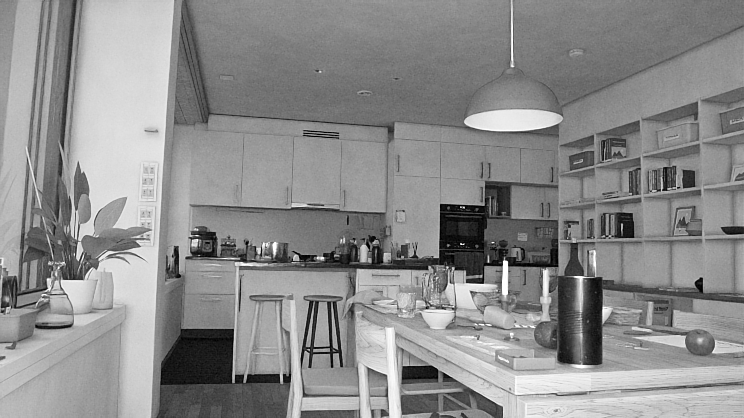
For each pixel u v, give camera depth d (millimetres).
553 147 7372
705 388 1221
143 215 2935
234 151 6705
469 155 7079
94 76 2970
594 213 5346
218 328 6218
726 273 3737
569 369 1207
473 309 2408
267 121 6845
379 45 4370
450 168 7005
